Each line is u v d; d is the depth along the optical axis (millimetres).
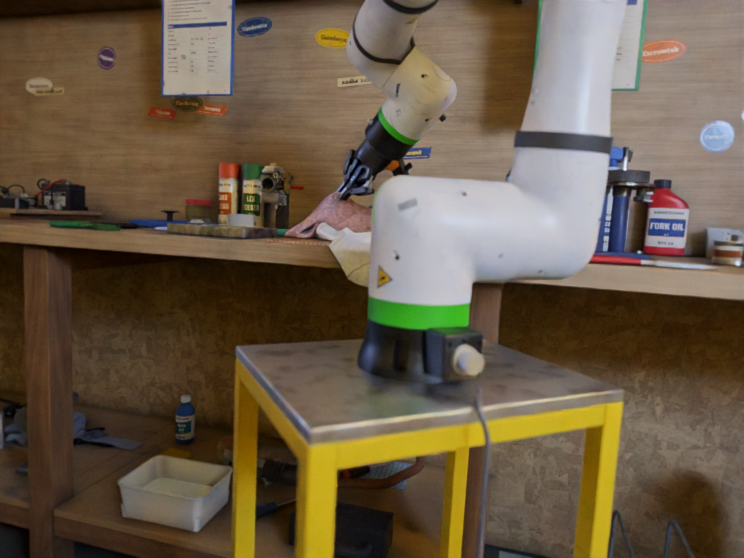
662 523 1484
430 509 1391
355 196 1636
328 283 1687
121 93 1827
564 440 1535
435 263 651
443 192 662
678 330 1427
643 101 1399
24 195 1815
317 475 506
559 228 687
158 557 1233
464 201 661
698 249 1397
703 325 1410
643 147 1409
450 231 650
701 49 1352
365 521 1177
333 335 1699
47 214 1665
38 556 1328
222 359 1818
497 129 1505
